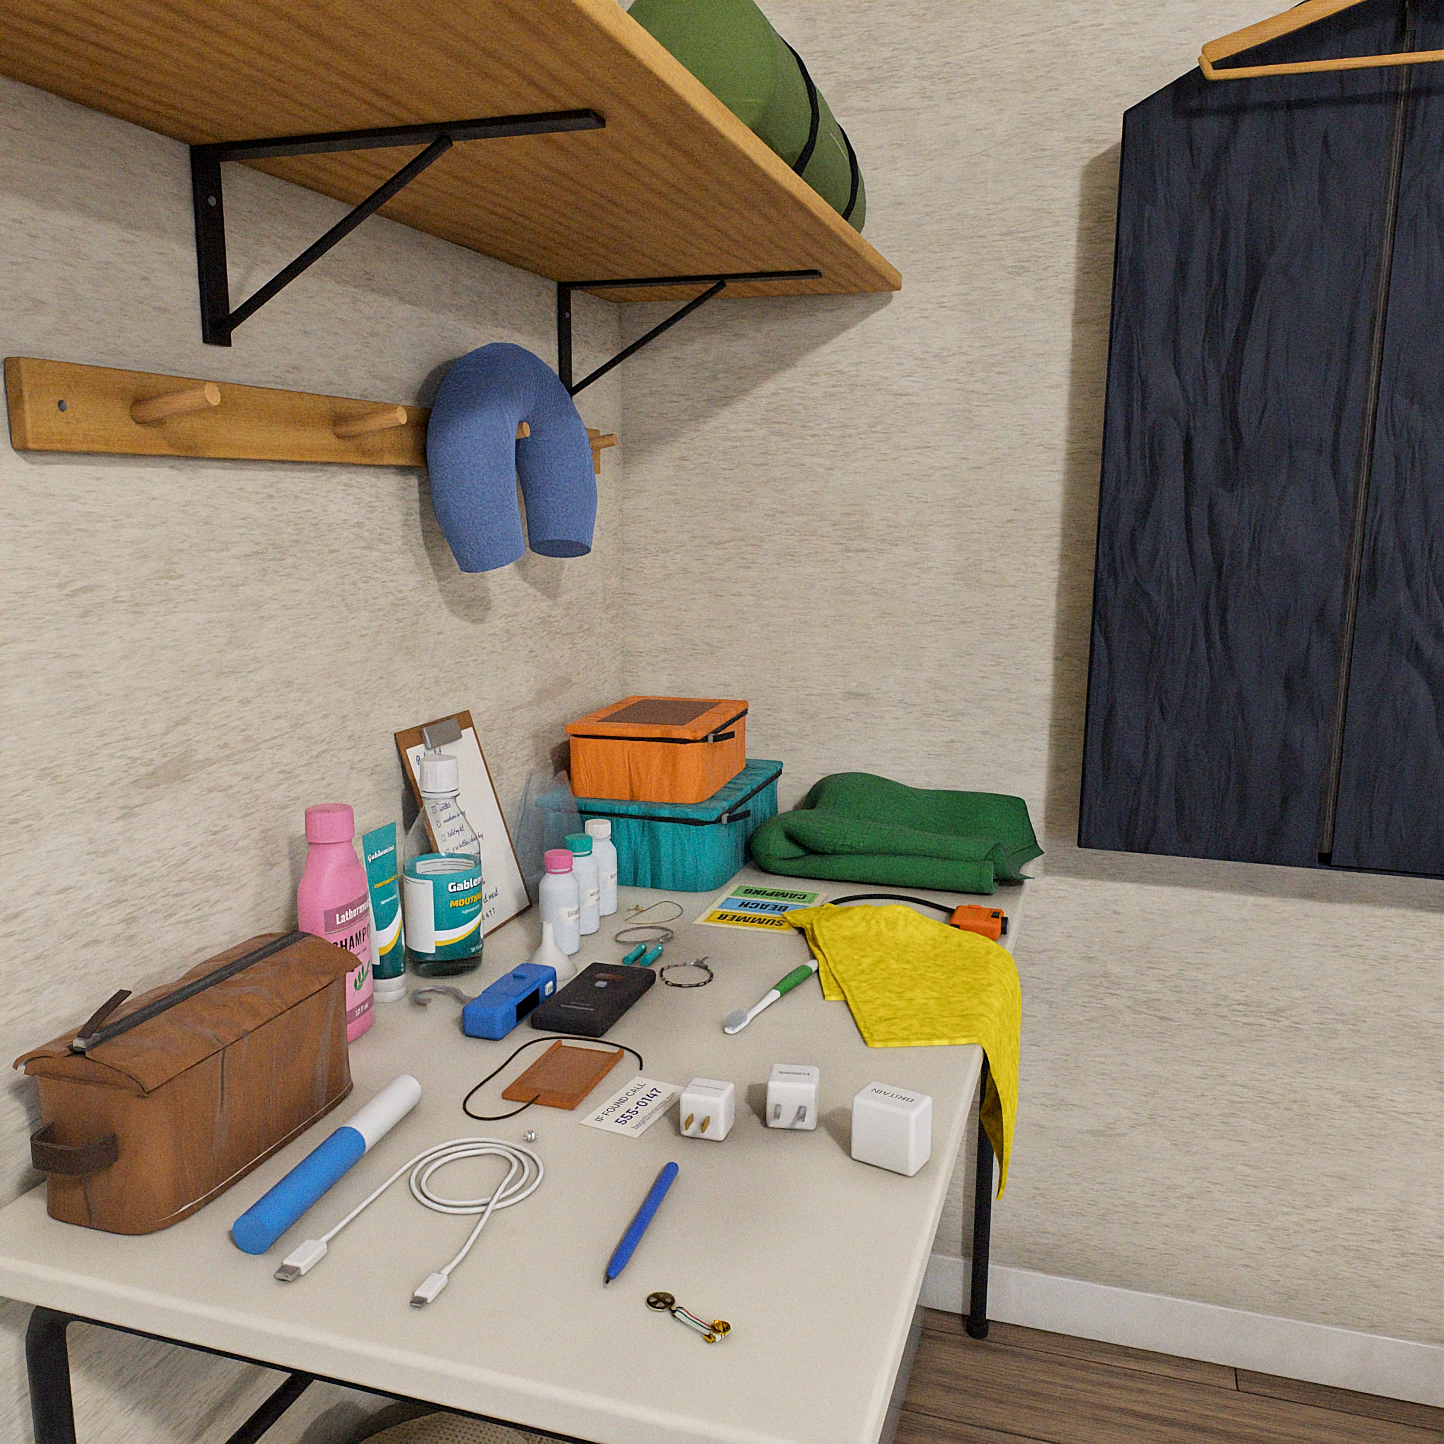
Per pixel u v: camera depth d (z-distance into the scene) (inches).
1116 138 62.48
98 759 37.03
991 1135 50.57
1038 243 64.39
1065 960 70.31
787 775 73.39
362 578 49.18
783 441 70.10
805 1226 32.88
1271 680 60.29
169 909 40.19
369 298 48.50
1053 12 62.37
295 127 36.96
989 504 67.33
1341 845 60.45
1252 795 61.46
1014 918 57.11
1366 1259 68.14
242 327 41.80
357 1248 31.82
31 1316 32.52
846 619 70.75
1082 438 65.36
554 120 35.37
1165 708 61.97
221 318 40.43
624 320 71.67
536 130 36.30
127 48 30.46
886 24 64.79
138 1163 32.02
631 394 72.29
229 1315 29.31
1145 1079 70.10
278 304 43.46
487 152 39.55
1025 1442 65.25
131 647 37.99
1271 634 59.94
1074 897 69.56
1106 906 69.11
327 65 31.60
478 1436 44.84
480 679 58.66
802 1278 30.70
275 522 44.00
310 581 46.08
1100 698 62.82
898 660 70.26
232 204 40.99
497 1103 39.44
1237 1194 69.65
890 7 64.59
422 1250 31.75
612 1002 45.74
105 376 35.51
